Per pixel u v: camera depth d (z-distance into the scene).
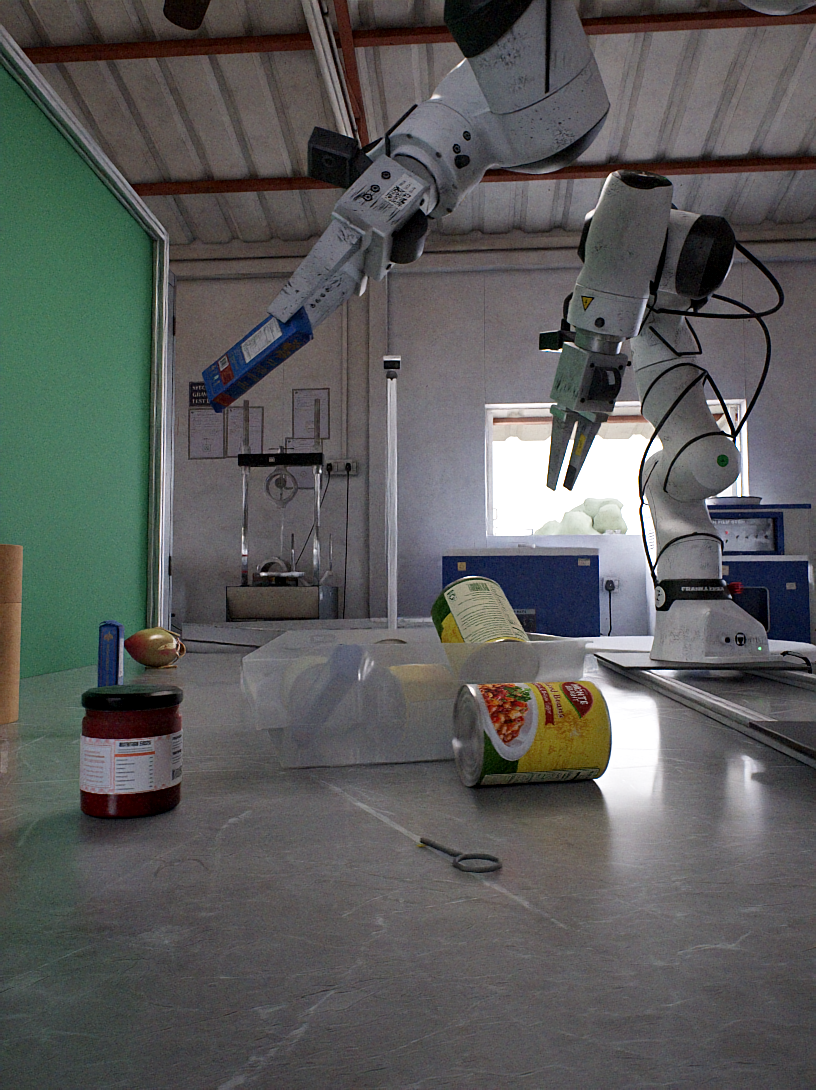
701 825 0.513
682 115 4.202
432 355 5.075
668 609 1.438
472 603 0.766
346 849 0.467
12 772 0.671
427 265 5.031
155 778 0.539
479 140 0.751
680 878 0.418
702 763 0.699
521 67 0.678
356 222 0.689
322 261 0.685
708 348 4.953
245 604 4.398
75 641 1.617
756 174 4.582
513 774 0.603
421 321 5.094
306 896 0.395
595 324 0.965
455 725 0.660
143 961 0.326
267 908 0.380
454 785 0.622
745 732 0.835
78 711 1.019
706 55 3.859
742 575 4.095
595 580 4.250
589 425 1.063
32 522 1.456
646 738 0.819
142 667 1.625
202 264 5.138
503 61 0.678
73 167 1.621
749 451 4.896
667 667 1.321
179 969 0.319
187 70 3.983
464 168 0.746
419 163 0.738
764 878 0.418
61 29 3.780
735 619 1.420
